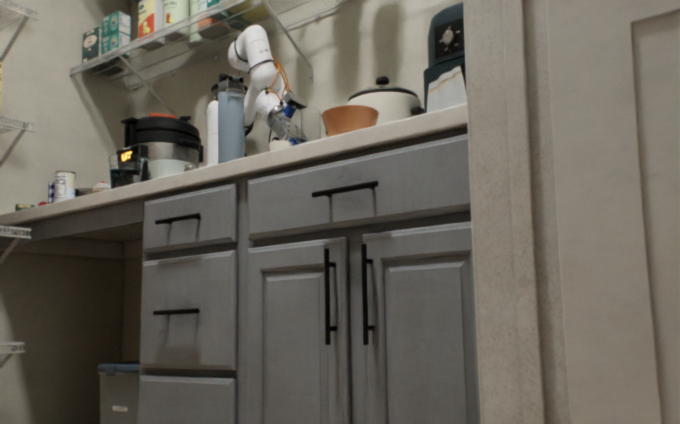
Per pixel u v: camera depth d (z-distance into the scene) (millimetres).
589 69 967
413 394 1377
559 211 973
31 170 2788
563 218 968
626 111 932
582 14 981
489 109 1102
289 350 1601
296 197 1630
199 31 2621
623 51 942
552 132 990
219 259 1784
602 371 919
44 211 2362
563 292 959
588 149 957
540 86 1051
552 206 1022
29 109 2806
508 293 1053
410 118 1439
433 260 1383
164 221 1890
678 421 867
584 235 949
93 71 3067
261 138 2617
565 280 959
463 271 1335
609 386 913
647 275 897
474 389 1302
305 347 1570
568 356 947
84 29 3051
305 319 1578
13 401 2655
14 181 2728
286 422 1586
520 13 1072
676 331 876
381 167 1478
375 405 1432
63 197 2359
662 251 893
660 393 881
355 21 2369
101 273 3007
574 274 952
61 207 2297
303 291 1590
